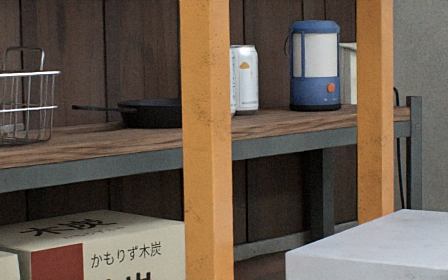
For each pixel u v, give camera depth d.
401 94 2.414
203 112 1.173
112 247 1.677
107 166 1.636
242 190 2.236
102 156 1.631
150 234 1.728
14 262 1.555
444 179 2.356
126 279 1.699
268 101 2.275
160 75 2.068
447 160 2.348
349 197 2.473
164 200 2.091
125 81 2.011
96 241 1.656
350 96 2.394
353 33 2.453
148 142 1.690
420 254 1.196
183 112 1.185
